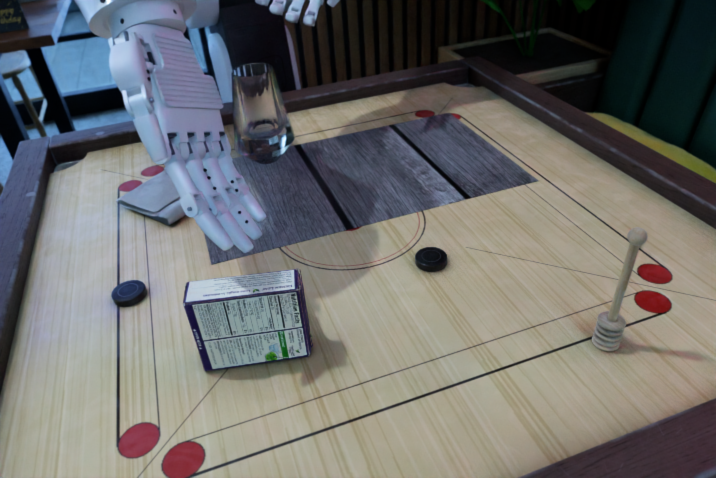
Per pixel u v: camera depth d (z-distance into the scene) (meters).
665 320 0.453
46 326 0.495
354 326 0.470
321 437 0.384
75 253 0.585
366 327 0.468
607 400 0.394
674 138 1.265
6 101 1.651
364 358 0.440
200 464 0.373
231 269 0.545
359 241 0.570
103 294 0.526
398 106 0.853
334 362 0.439
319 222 0.603
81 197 0.683
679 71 1.225
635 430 0.352
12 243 0.572
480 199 0.621
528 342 0.443
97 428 0.402
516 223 0.579
